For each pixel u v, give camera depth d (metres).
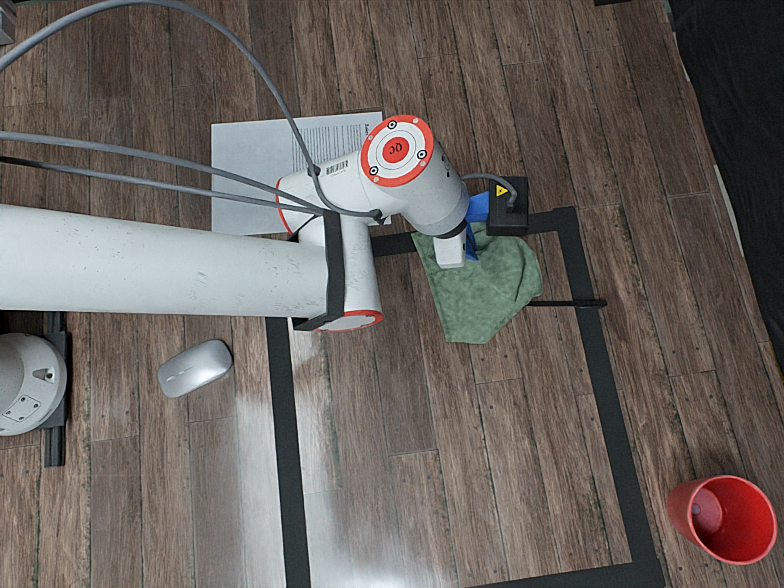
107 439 0.848
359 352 0.876
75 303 0.423
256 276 0.503
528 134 0.968
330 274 0.556
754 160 0.862
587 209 0.932
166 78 1.005
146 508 0.822
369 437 0.843
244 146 0.969
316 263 0.551
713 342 0.873
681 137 0.963
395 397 0.858
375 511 0.817
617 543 0.802
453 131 0.972
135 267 0.435
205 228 0.932
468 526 0.810
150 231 0.455
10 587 0.799
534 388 0.859
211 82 1.002
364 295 0.577
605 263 0.908
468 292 0.883
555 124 0.972
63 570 0.803
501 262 0.871
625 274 0.903
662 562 0.795
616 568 0.794
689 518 0.720
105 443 0.846
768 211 0.845
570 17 1.027
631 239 0.917
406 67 1.005
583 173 0.948
